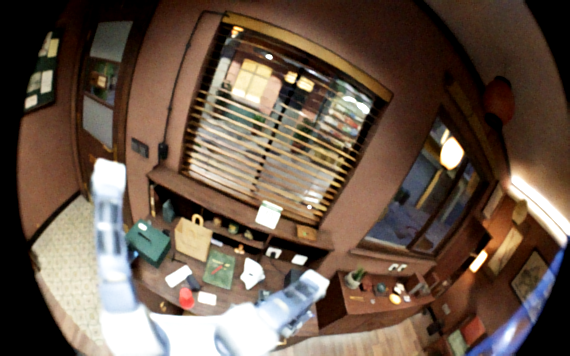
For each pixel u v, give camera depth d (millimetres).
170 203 929
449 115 870
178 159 887
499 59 360
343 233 1163
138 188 949
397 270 1467
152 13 492
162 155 832
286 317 336
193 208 1011
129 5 401
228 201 962
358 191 1029
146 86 688
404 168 984
